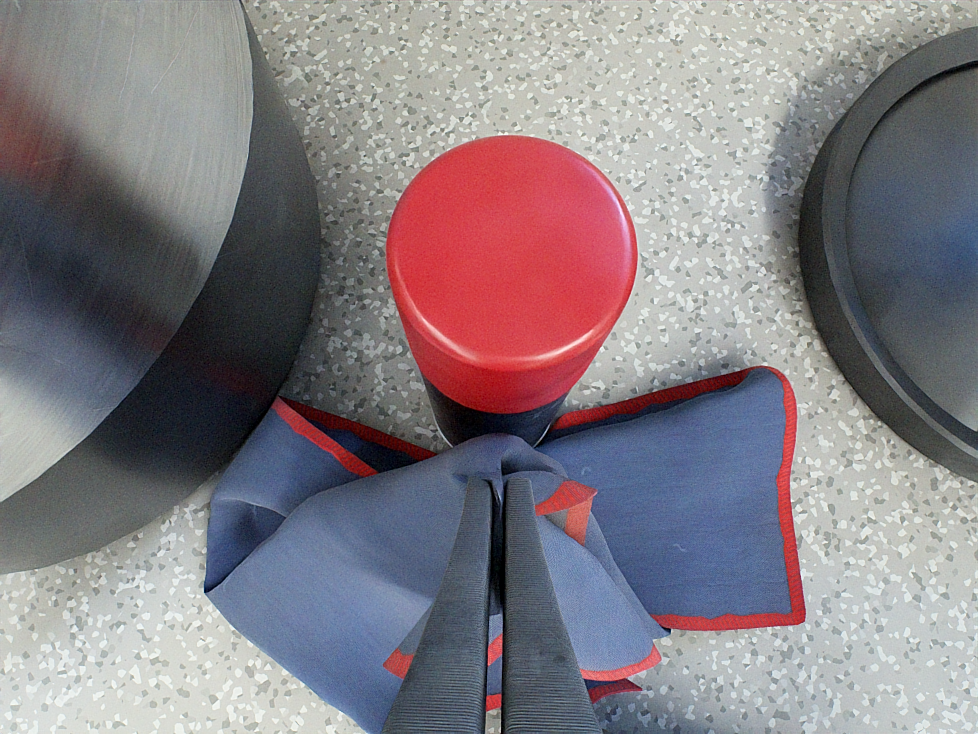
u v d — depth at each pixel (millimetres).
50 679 247
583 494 126
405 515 155
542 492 123
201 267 174
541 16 308
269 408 269
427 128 295
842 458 266
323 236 284
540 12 308
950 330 260
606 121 297
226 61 169
